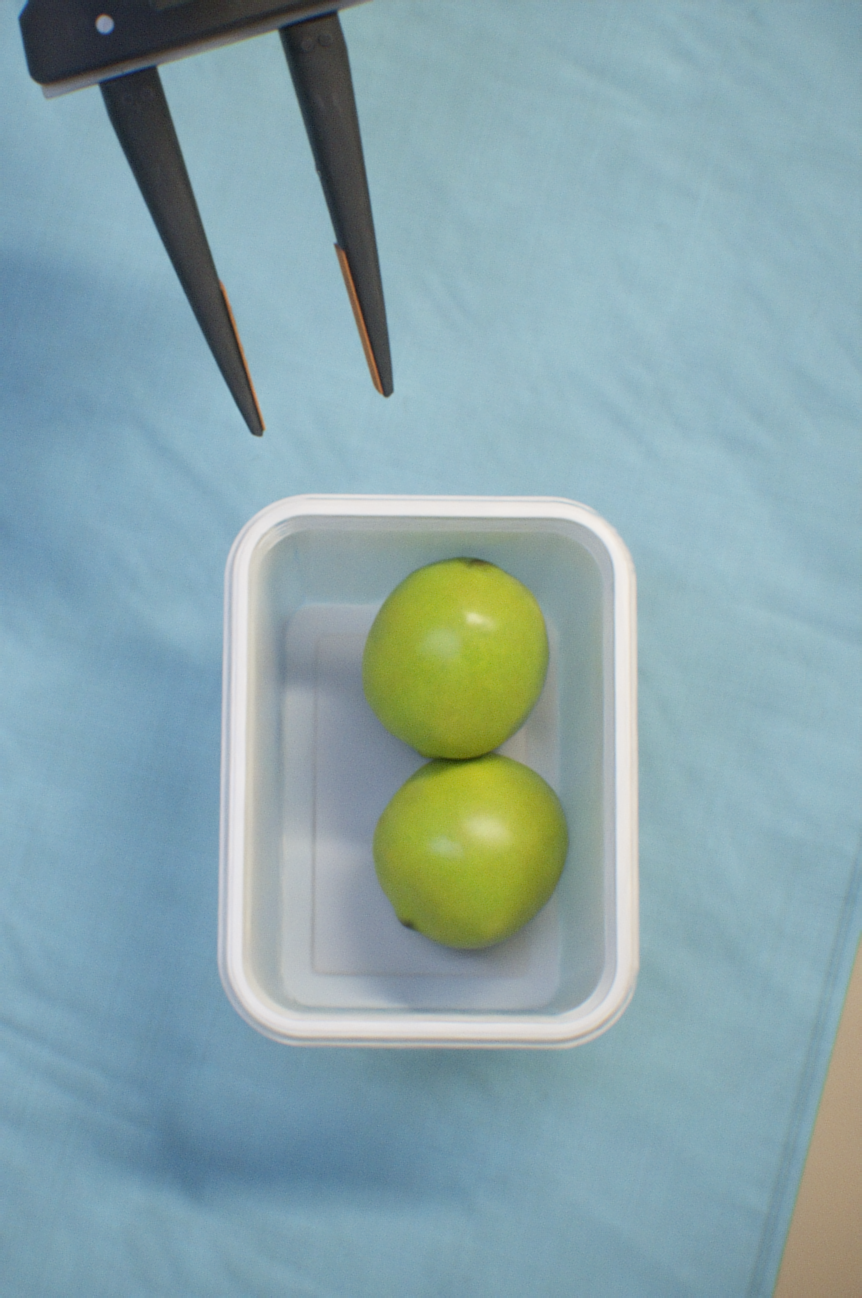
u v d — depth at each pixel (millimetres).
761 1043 1159
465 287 1213
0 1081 1153
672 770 1178
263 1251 1142
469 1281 1141
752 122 1227
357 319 1055
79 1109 1152
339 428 1202
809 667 1186
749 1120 1153
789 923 1167
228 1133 1150
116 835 1171
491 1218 1146
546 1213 1146
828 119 1228
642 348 1209
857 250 1217
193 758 1177
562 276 1214
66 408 1202
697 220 1219
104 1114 1151
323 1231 1144
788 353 1209
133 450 1199
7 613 1187
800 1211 1148
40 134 1223
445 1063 1156
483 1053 1157
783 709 1183
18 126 1224
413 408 1204
